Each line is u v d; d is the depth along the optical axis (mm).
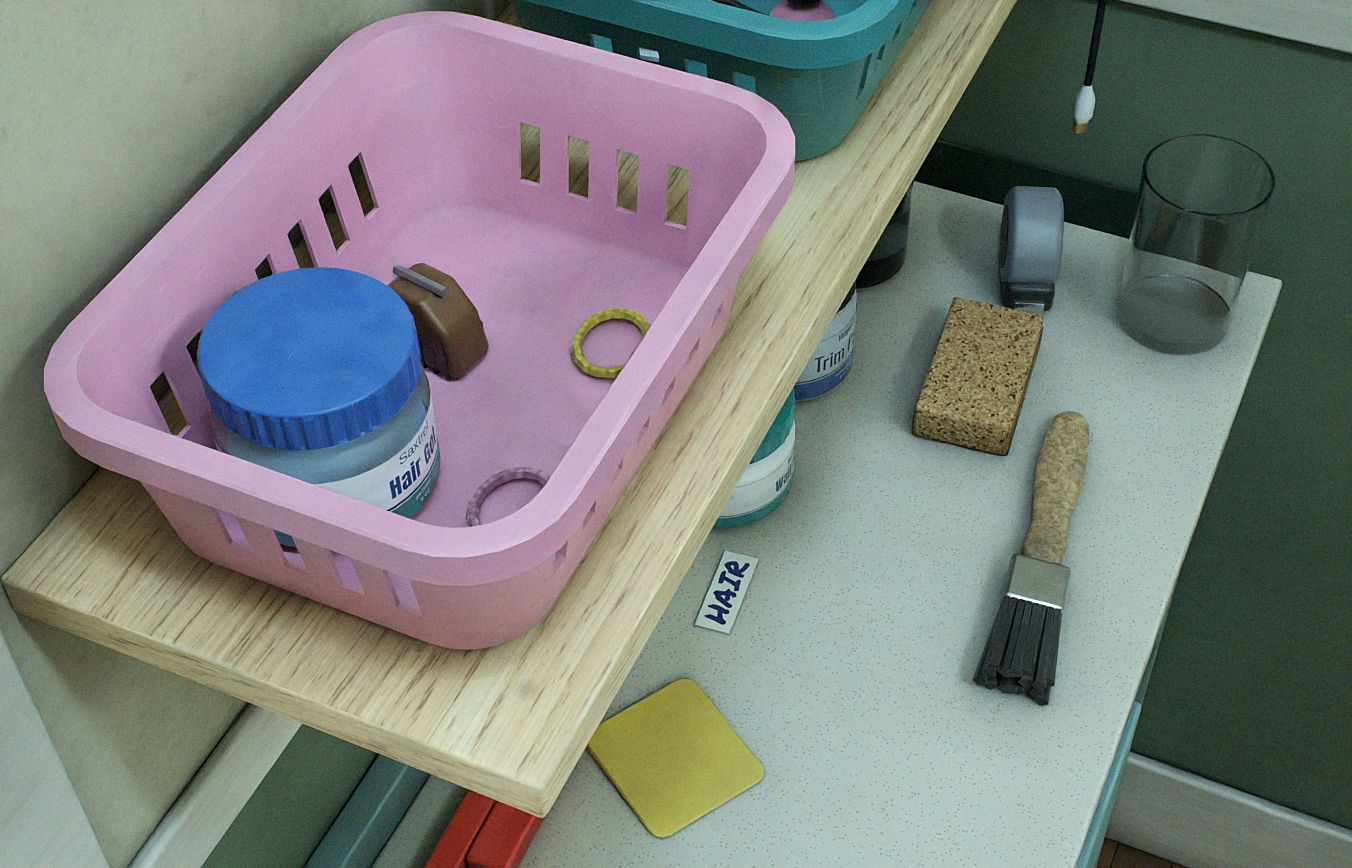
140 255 660
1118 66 1362
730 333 753
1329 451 1527
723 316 735
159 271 658
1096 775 1056
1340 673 1700
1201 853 1951
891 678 1101
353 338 645
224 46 703
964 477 1206
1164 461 1213
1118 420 1238
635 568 672
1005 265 1293
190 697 826
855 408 1248
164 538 684
